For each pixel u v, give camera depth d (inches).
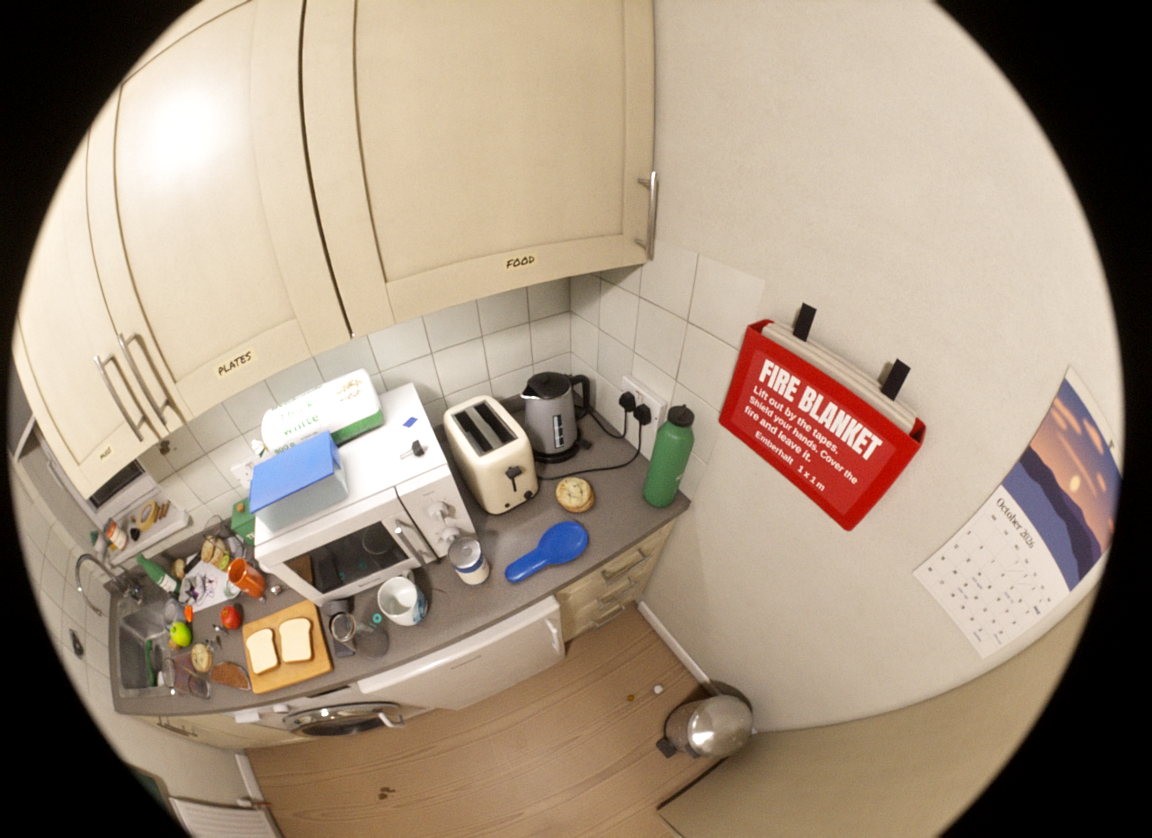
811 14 5.00
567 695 46.41
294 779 23.84
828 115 9.37
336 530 21.14
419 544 26.99
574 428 38.62
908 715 10.59
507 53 12.03
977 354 7.94
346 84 9.05
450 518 27.31
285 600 24.54
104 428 7.70
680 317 26.88
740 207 17.66
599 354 39.82
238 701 14.55
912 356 11.74
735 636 34.43
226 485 26.77
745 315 21.24
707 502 32.23
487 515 33.92
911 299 10.72
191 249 9.03
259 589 23.99
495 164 16.77
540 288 37.54
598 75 15.19
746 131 14.16
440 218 17.25
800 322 16.40
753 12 7.49
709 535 33.58
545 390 34.69
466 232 18.65
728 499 29.36
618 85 16.21
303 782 24.18
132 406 9.33
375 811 24.59
